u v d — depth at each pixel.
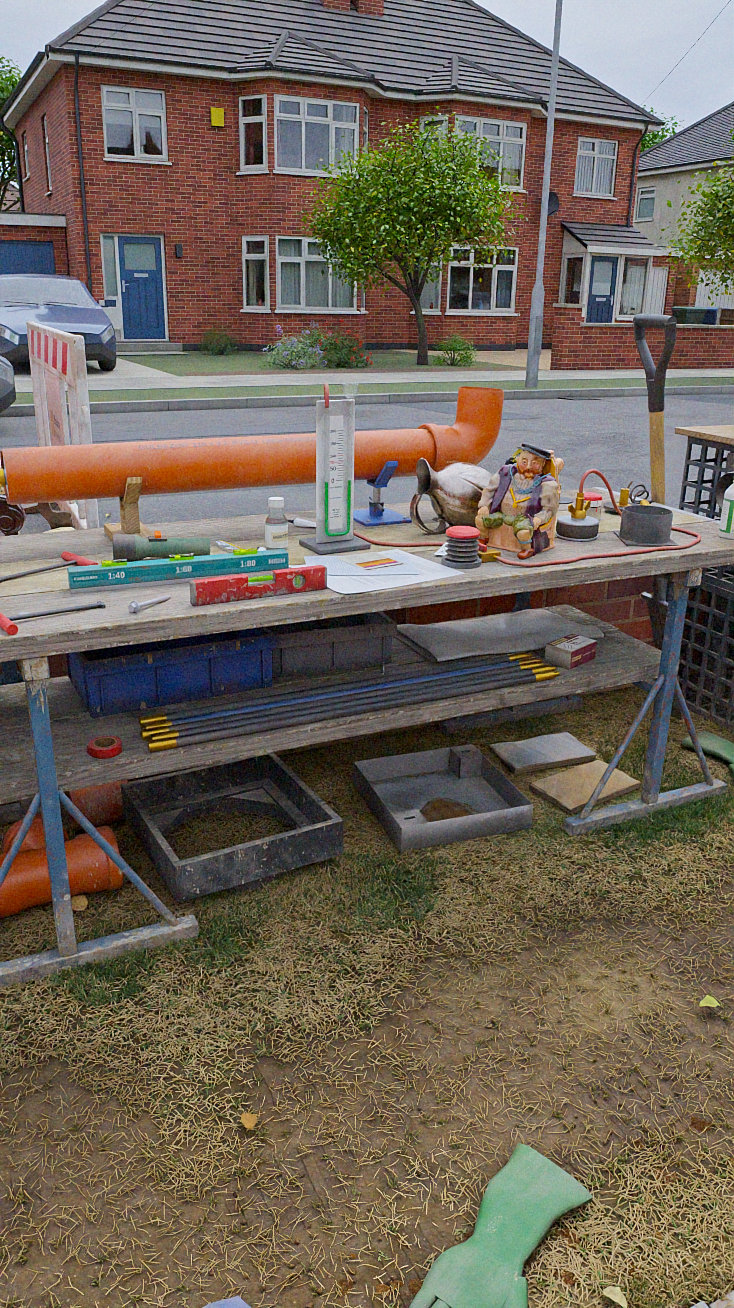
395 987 1.681
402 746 2.577
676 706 2.750
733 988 1.692
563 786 2.338
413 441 2.159
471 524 2.081
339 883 1.962
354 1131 1.385
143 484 1.917
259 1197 1.278
